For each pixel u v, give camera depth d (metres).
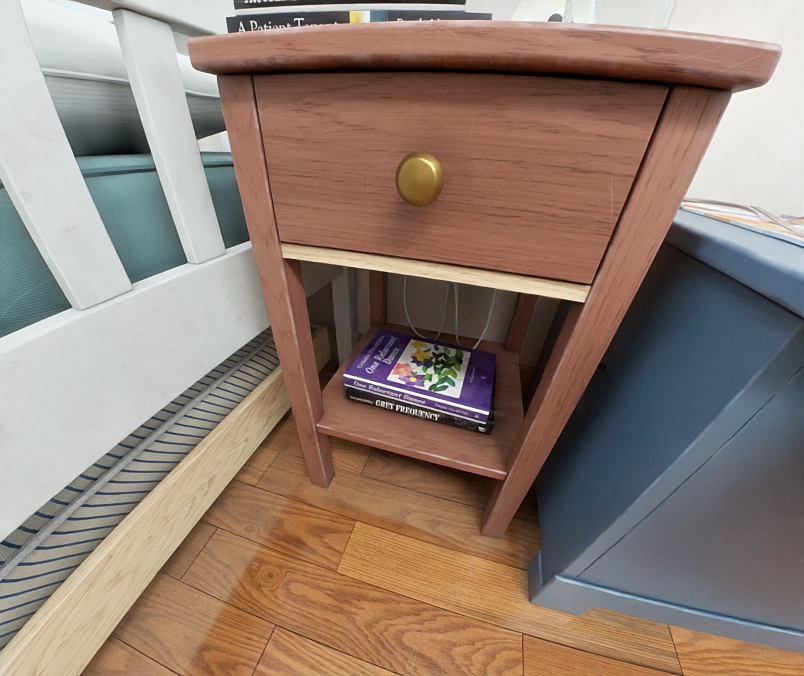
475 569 0.445
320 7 0.186
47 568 0.260
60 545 0.271
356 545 0.463
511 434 0.447
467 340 0.665
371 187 0.228
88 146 0.272
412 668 0.348
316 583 0.416
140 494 0.352
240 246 0.364
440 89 0.183
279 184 0.244
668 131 0.165
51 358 0.193
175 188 0.261
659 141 0.169
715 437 0.188
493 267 0.239
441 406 0.430
